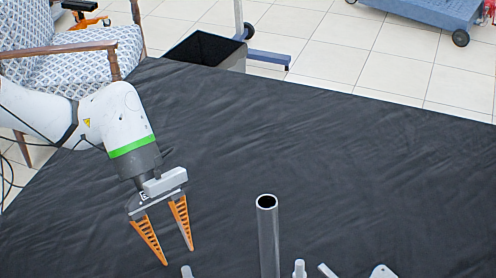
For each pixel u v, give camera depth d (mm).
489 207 1342
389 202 1385
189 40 2847
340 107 1691
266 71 3369
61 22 4075
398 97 3108
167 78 1862
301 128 1626
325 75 3306
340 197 1410
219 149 1575
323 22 3801
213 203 1418
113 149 1130
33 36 2533
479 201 1362
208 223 1368
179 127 1659
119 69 2436
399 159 1503
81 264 1281
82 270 1267
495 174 1431
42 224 1383
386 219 1343
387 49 3502
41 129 1115
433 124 1607
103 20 3890
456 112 2980
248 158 1540
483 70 3286
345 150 1543
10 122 1058
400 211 1359
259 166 1514
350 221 1346
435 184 1421
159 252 1174
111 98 1115
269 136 1606
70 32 2867
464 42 3460
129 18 4019
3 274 1255
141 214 1150
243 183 1468
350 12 3900
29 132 1113
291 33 3703
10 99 1034
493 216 1318
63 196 1460
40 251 1313
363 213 1363
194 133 1634
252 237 1327
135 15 2882
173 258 1289
